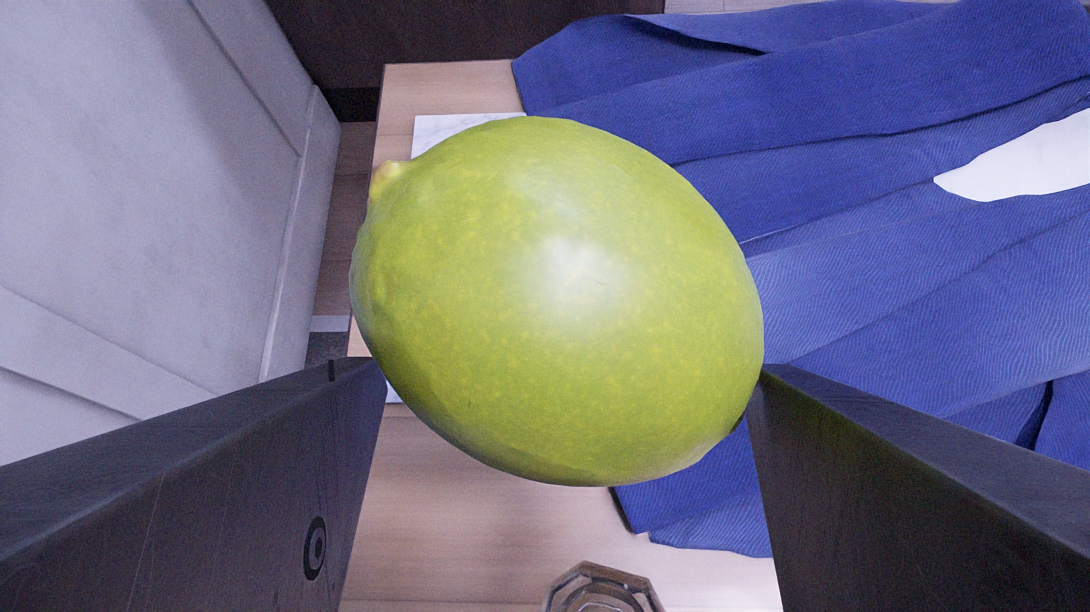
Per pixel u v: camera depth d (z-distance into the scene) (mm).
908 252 385
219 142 966
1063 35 396
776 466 112
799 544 100
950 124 412
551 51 461
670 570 343
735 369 103
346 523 111
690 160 416
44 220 665
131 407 771
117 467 61
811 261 386
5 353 611
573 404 93
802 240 396
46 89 669
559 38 461
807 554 97
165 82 849
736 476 342
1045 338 347
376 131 453
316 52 1209
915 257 384
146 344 809
